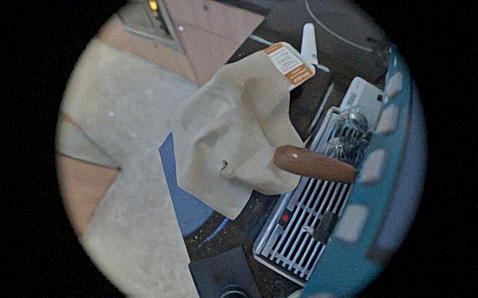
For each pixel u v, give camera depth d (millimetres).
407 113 98
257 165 296
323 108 407
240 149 302
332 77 434
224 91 308
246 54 461
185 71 1340
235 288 298
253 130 307
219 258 315
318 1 540
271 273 309
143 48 1356
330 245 110
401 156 87
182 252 1114
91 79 1580
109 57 1659
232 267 310
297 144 381
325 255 108
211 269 310
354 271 75
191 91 1477
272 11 517
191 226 338
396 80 123
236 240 329
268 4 529
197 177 328
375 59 455
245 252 322
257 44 471
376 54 461
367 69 443
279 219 283
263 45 470
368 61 452
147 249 1120
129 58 1633
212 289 298
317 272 104
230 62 453
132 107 1454
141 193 1237
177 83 1510
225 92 308
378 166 101
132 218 1184
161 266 1087
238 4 564
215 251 324
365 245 80
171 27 886
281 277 306
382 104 143
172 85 1506
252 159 304
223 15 660
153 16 889
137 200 1222
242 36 717
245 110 312
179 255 1107
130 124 1405
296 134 387
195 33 857
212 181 343
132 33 1191
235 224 338
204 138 326
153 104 1452
